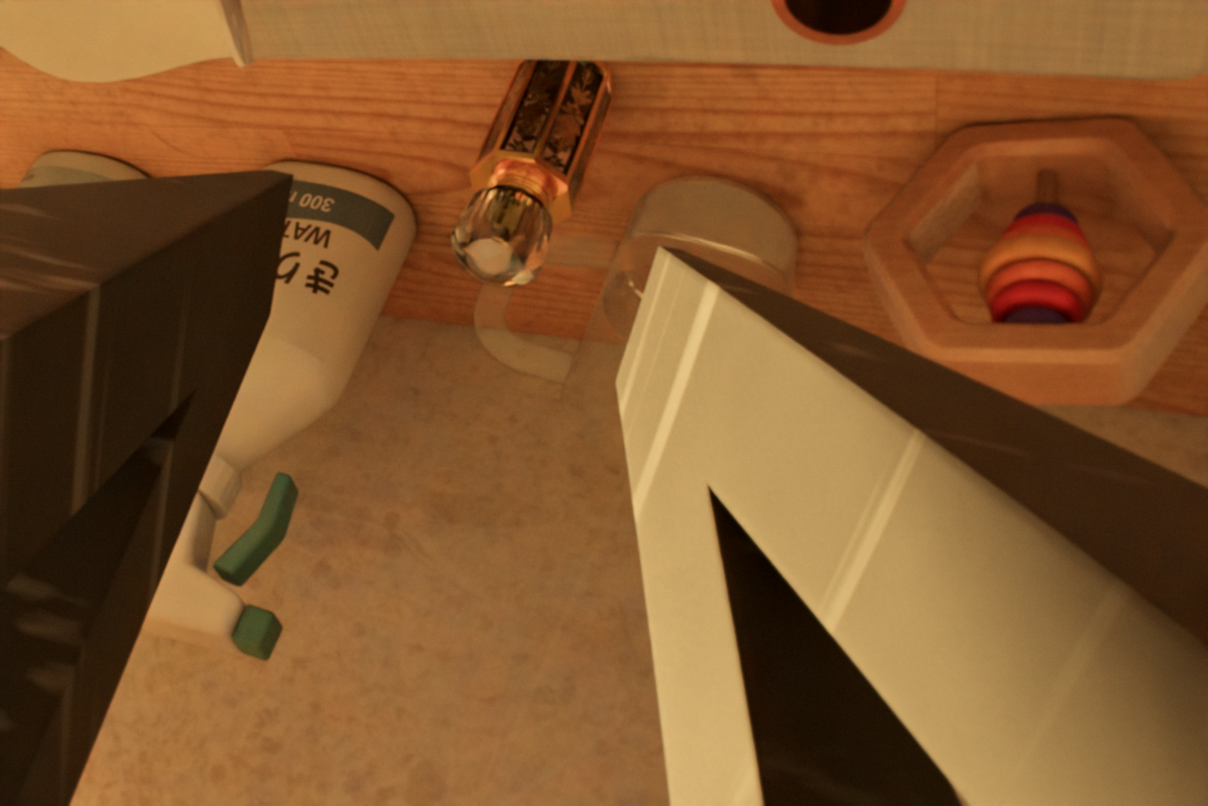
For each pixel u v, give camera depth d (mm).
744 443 57
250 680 493
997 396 50
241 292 67
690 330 66
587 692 440
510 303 541
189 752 480
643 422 72
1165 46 269
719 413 61
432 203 504
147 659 517
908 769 51
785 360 54
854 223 412
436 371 564
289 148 512
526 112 385
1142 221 315
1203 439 409
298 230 487
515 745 436
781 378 54
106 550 53
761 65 373
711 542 59
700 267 69
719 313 63
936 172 348
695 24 330
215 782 468
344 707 470
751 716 51
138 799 474
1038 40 285
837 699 53
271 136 510
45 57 374
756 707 52
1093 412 433
